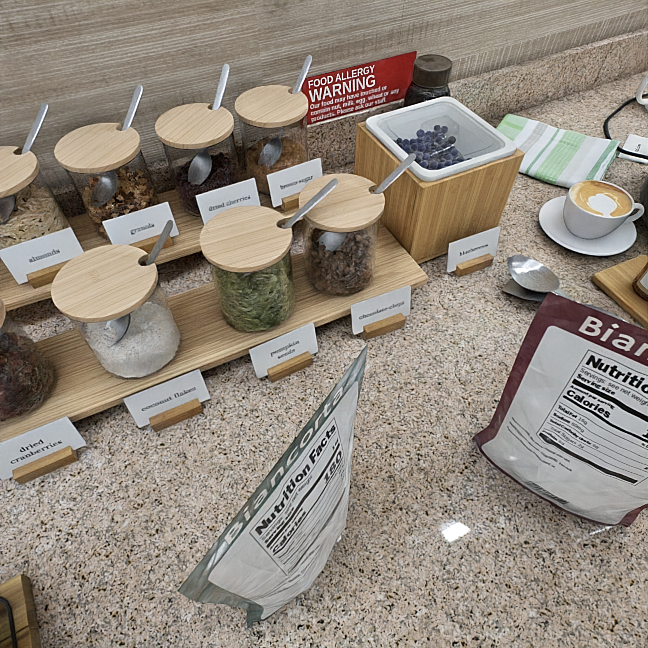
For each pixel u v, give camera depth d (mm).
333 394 324
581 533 514
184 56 688
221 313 653
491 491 542
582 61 1035
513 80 983
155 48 664
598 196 761
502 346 666
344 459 386
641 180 897
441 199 670
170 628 464
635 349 361
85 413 566
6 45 591
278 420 598
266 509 305
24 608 459
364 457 567
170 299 670
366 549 505
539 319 393
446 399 615
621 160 937
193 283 745
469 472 555
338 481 388
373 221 574
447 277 749
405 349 664
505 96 1005
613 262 765
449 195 672
